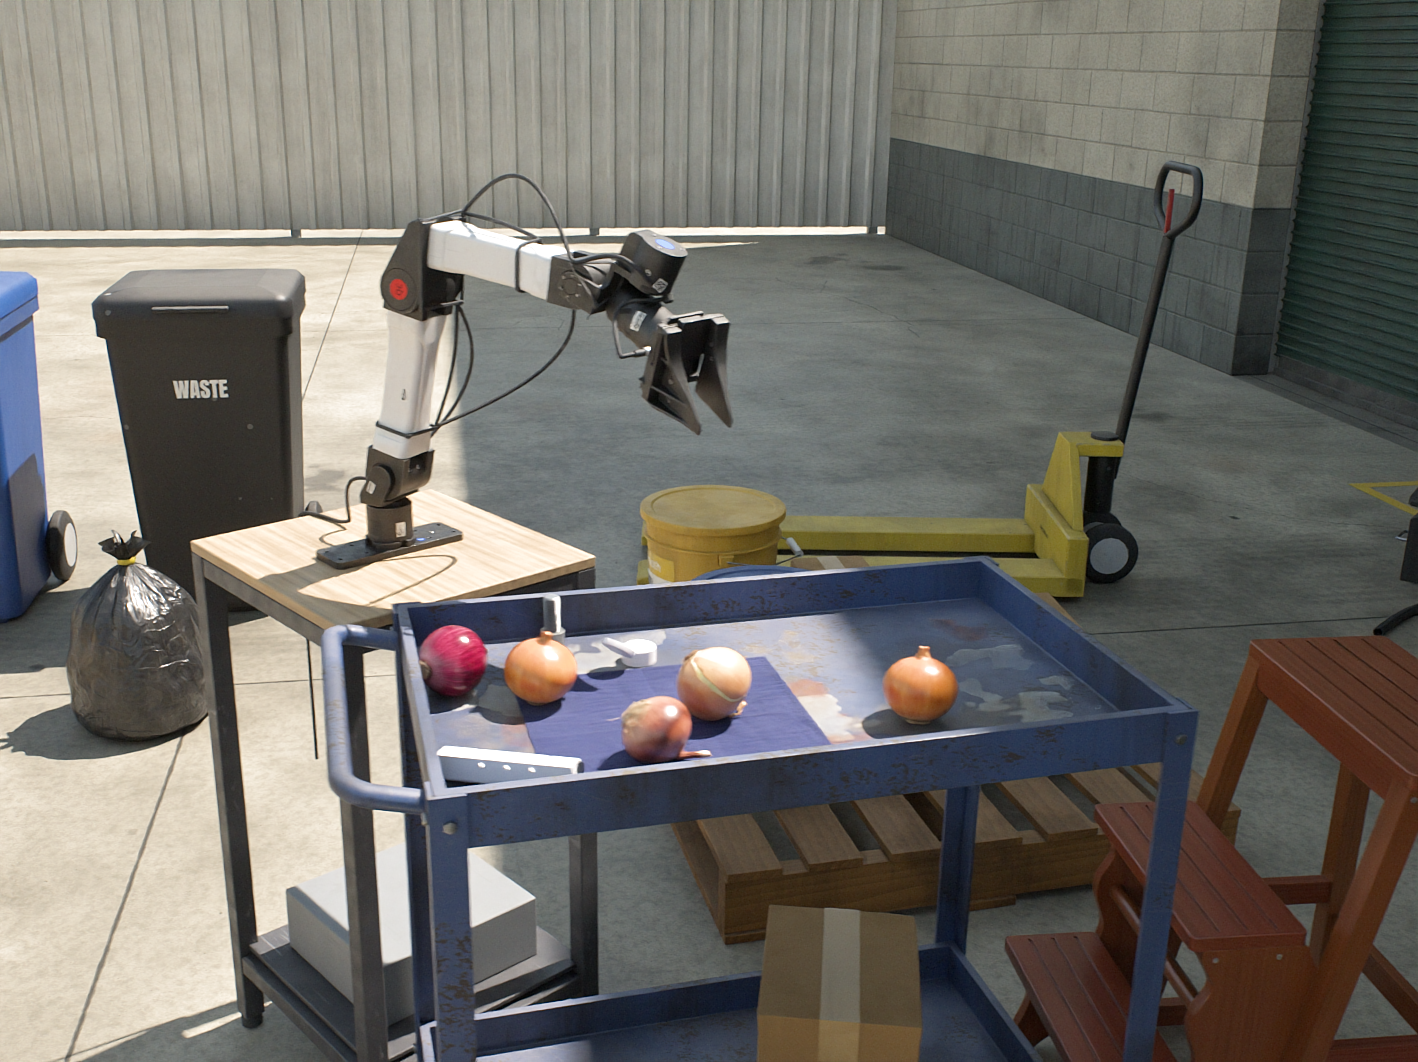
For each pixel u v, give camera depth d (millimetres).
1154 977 1606
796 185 12072
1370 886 1765
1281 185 6765
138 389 3608
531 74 11418
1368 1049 1853
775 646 1788
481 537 2051
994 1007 1998
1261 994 1841
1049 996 2040
